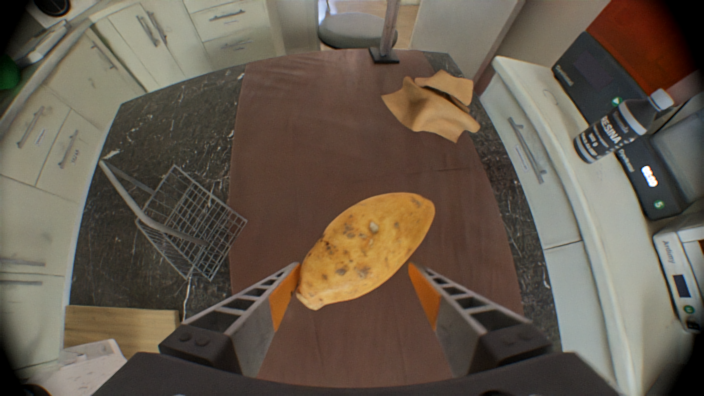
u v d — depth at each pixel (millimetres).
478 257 298
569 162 292
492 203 331
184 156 338
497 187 343
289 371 233
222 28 762
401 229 126
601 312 240
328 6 1877
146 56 726
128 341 208
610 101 270
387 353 248
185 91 400
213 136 354
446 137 371
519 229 317
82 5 447
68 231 440
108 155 334
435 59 466
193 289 262
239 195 316
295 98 388
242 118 369
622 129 205
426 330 260
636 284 211
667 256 206
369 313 267
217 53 877
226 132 358
